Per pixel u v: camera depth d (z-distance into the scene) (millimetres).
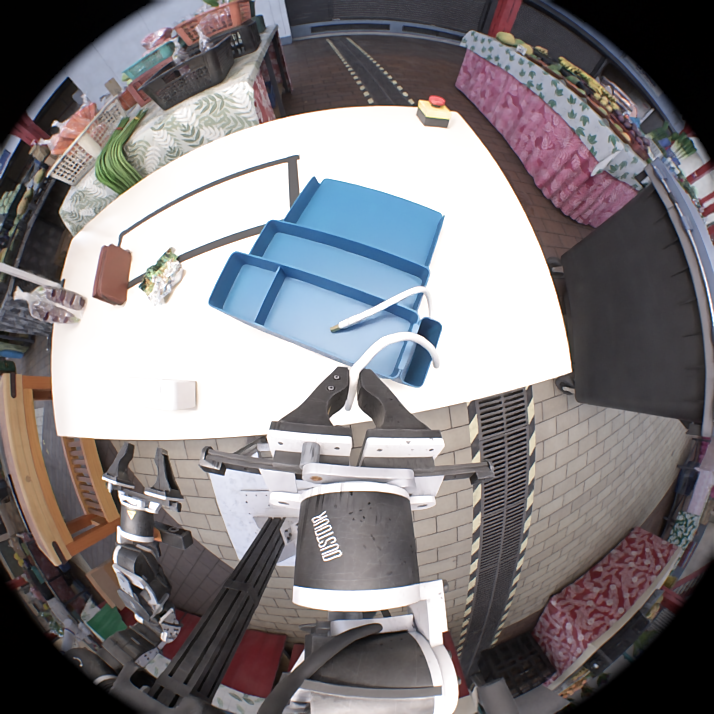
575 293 884
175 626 150
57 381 370
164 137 364
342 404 169
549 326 350
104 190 401
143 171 442
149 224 389
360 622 62
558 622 619
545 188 1113
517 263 360
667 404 315
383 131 390
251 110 406
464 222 367
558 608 729
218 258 372
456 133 389
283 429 114
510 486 1076
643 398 448
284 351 357
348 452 118
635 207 338
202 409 354
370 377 172
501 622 939
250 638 870
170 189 395
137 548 176
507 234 365
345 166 382
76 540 483
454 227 367
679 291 237
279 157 389
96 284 287
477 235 365
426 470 119
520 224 366
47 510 373
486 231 365
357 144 387
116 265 332
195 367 359
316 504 89
